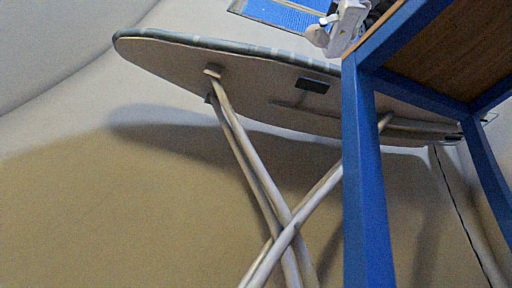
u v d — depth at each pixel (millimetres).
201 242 431
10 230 401
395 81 438
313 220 527
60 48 500
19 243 395
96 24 556
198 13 908
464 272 575
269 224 389
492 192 391
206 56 486
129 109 539
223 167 539
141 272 397
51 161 449
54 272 385
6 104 473
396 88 434
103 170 454
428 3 329
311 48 1051
